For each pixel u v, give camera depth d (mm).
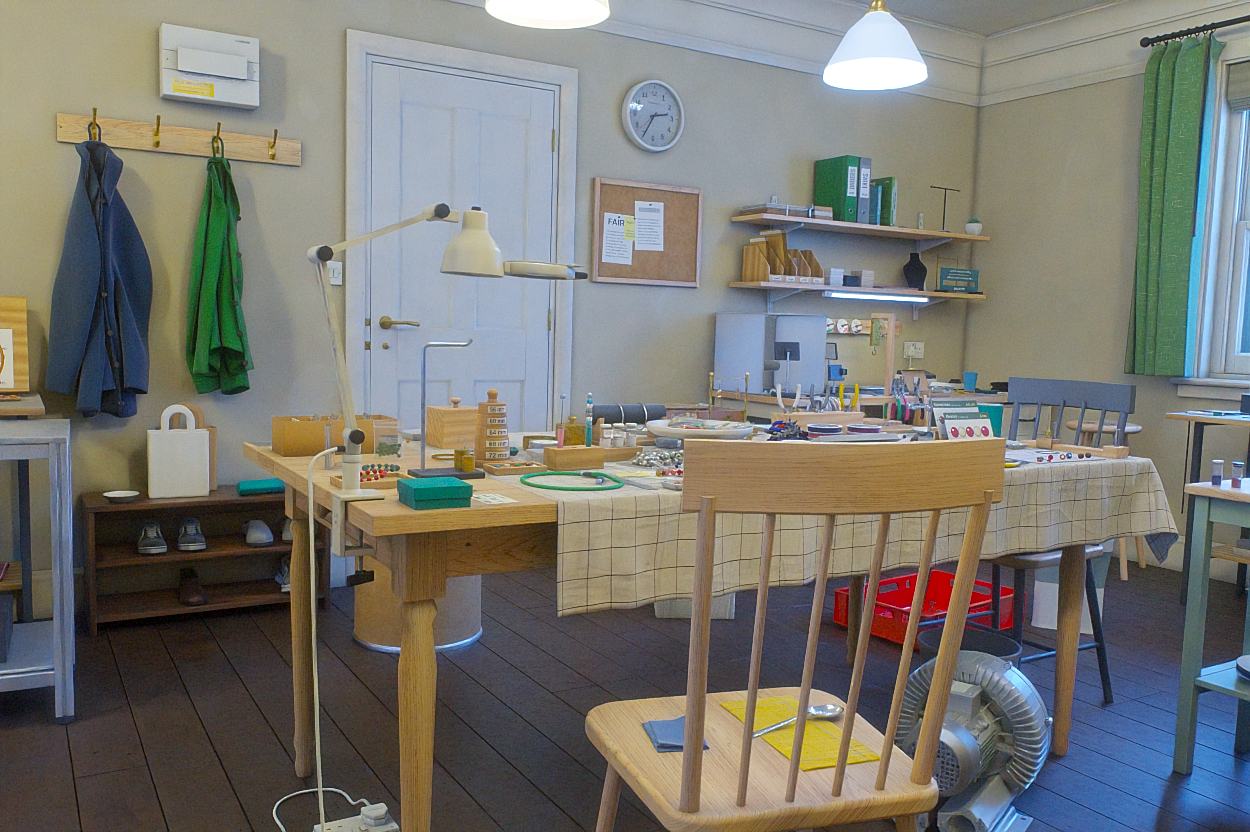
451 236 4067
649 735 1440
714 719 1514
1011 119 5350
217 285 3523
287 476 1918
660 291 4587
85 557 3379
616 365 4506
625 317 4506
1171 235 4436
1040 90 5182
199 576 3672
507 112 4130
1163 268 4454
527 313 4262
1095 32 4906
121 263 3411
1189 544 3999
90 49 3354
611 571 1688
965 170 5519
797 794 1277
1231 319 4502
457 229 4069
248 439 3731
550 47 4198
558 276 1693
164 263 3530
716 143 4667
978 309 5561
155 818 2092
